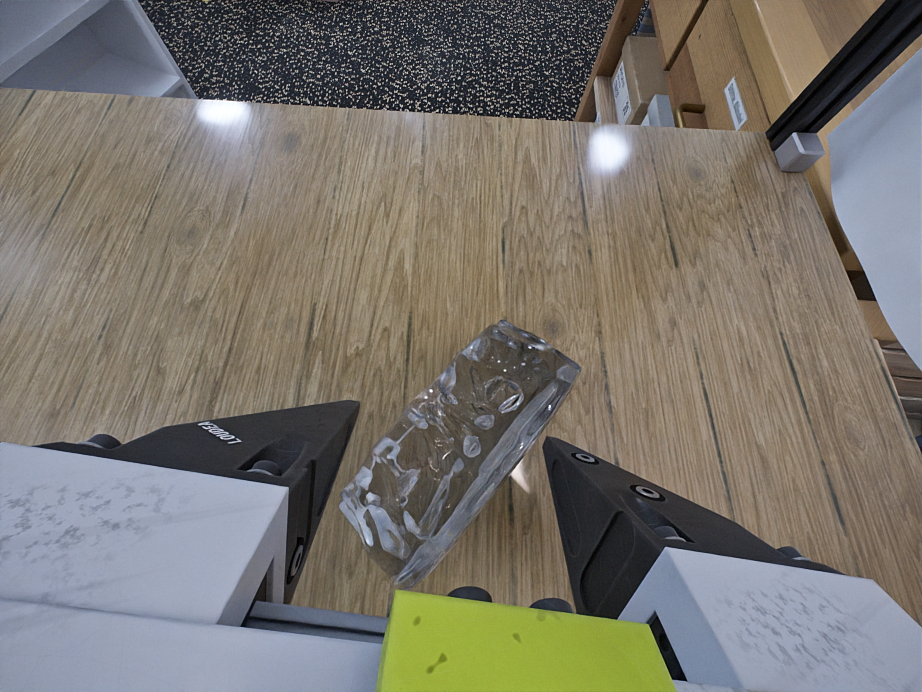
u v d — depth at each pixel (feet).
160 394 0.633
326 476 0.298
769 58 1.213
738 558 0.221
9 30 3.157
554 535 0.584
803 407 0.680
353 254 0.752
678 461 0.634
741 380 0.694
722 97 1.467
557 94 4.960
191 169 0.810
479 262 0.759
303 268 0.734
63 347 0.654
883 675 0.176
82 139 0.825
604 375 0.684
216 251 0.739
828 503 0.621
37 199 0.762
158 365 0.651
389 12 5.423
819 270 0.793
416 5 5.515
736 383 0.691
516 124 0.907
